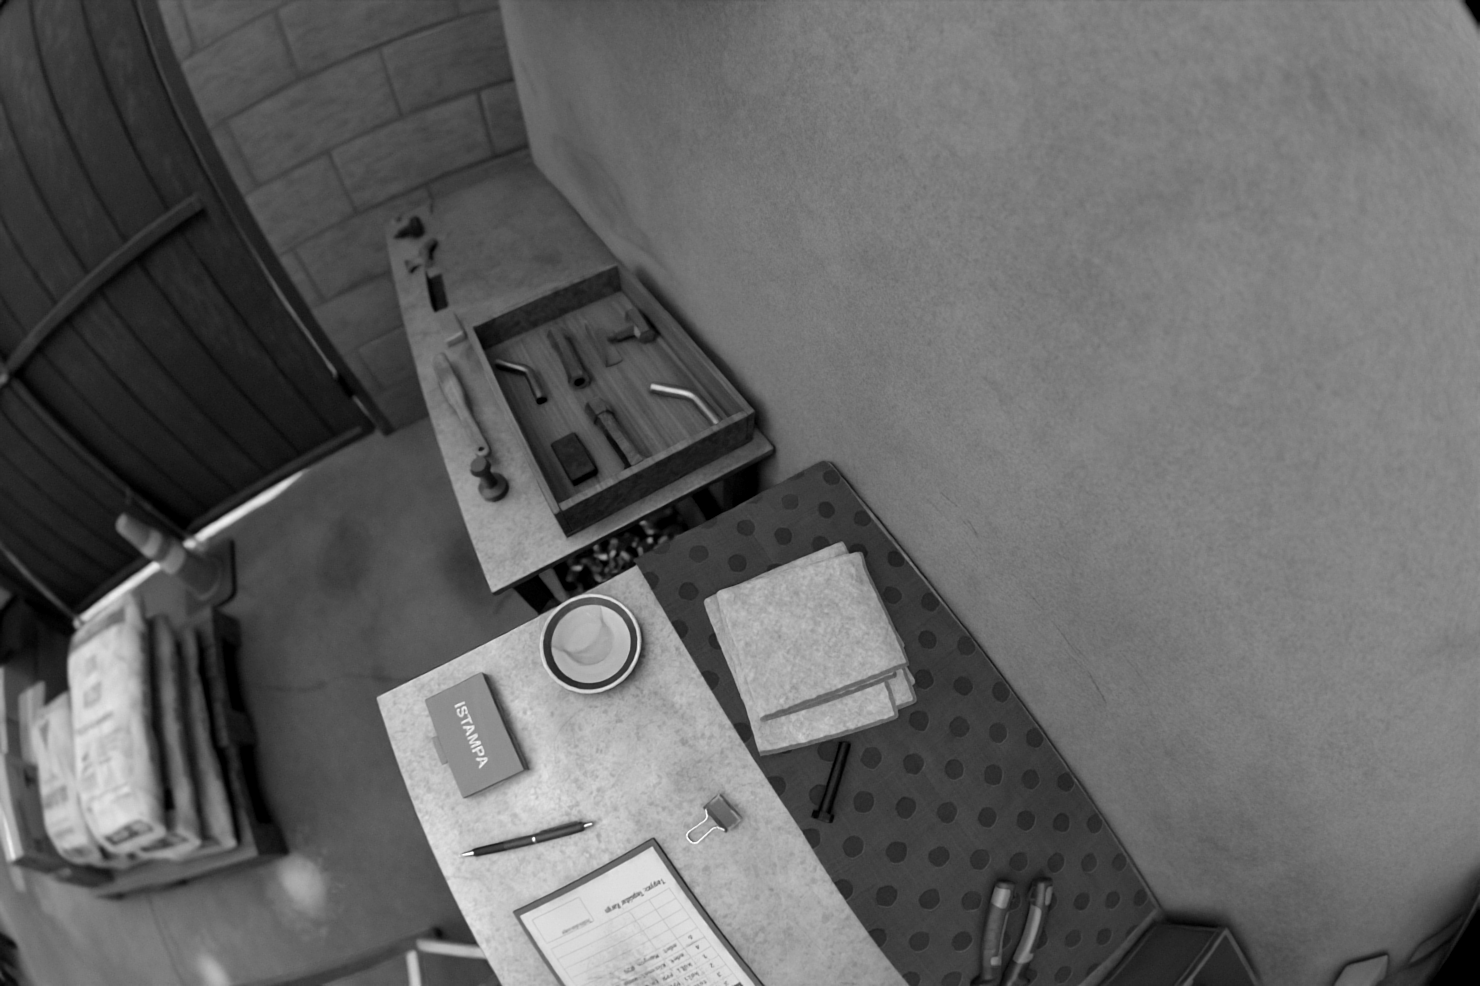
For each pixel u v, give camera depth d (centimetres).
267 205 97.3
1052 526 36.5
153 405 110.8
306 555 149.2
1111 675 35.1
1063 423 31.9
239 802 93.0
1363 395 12.2
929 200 33.4
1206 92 13.6
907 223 36.4
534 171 128.3
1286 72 9.2
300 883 93.8
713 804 42.9
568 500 65.6
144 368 102.1
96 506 111.6
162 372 106.8
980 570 47.1
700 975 34.7
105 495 113.0
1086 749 40.5
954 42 24.3
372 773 114.2
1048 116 22.2
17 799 41.0
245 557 148.2
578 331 90.8
